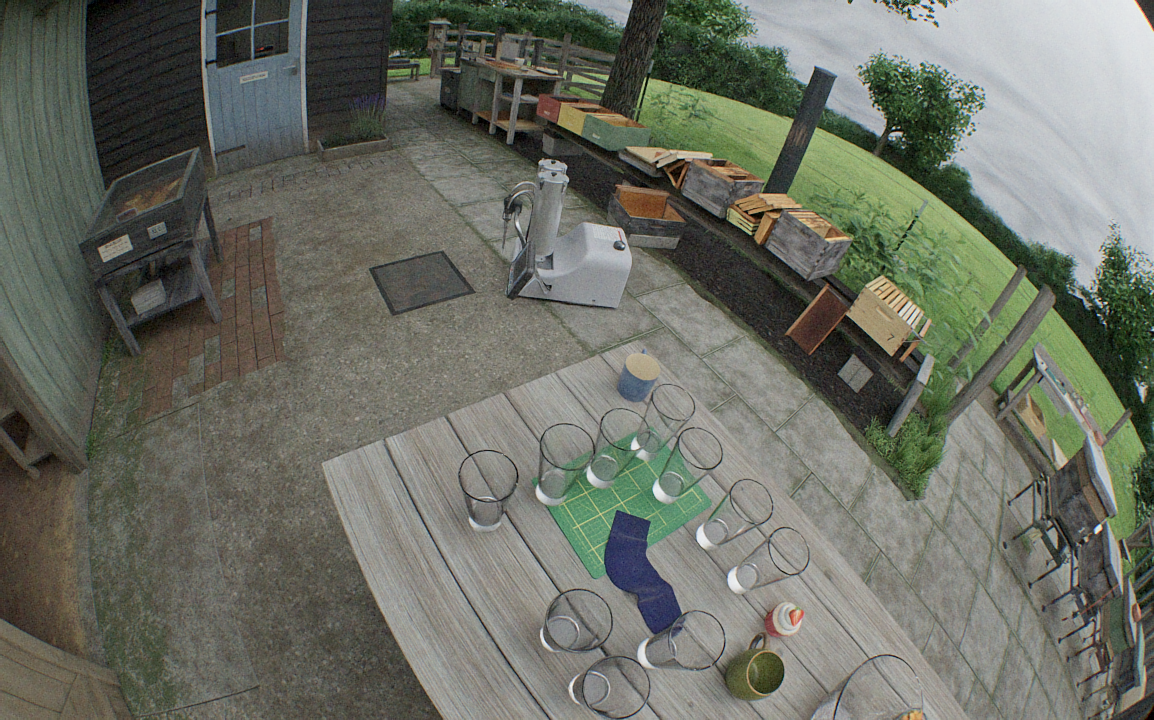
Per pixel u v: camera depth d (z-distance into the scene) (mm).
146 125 2060
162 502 1099
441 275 2408
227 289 1984
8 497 586
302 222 2595
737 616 630
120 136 1888
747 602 651
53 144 672
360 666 993
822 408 2263
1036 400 3515
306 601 1085
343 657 996
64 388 931
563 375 961
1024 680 899
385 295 2196
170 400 1409
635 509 754
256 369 1669
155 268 1703
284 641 963
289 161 3377
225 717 685
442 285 2342
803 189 6167
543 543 679
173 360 1566
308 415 1583
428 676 485
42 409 718
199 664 772
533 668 527
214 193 2777
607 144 3480
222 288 1980
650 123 6774
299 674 905
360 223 2685
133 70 1566
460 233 2785
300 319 1947
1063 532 1245
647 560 685
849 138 28418
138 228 1155
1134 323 8733
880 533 1686
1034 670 924
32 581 480
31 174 537
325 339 1891
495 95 4252
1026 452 2549
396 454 737
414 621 540
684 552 709
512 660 531
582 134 3675
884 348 2131
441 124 4674
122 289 1781
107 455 1094
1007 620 1258
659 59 14300
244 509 1226
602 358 1026
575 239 2424
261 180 3022
